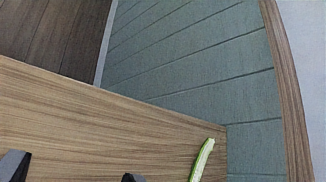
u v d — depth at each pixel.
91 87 0.172
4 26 0.730
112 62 0.933
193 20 0.600
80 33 1.027
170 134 0.237
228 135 0.410
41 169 0.124
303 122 0.304
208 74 0.499
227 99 0.438
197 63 0.537
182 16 0.646
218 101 0.455
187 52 0.578
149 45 0.739
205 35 0.544
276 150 0.326
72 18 1.002
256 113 0.378
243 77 0.424
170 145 0.233
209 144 0.279
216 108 0.453
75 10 1.024
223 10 0.523
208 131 0.306
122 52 0.887
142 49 0.769
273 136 0.338
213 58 0.501
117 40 0.970
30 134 0.124
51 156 0.132
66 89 0.153
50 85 0.143
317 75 0.309
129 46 0.854
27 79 0.130
